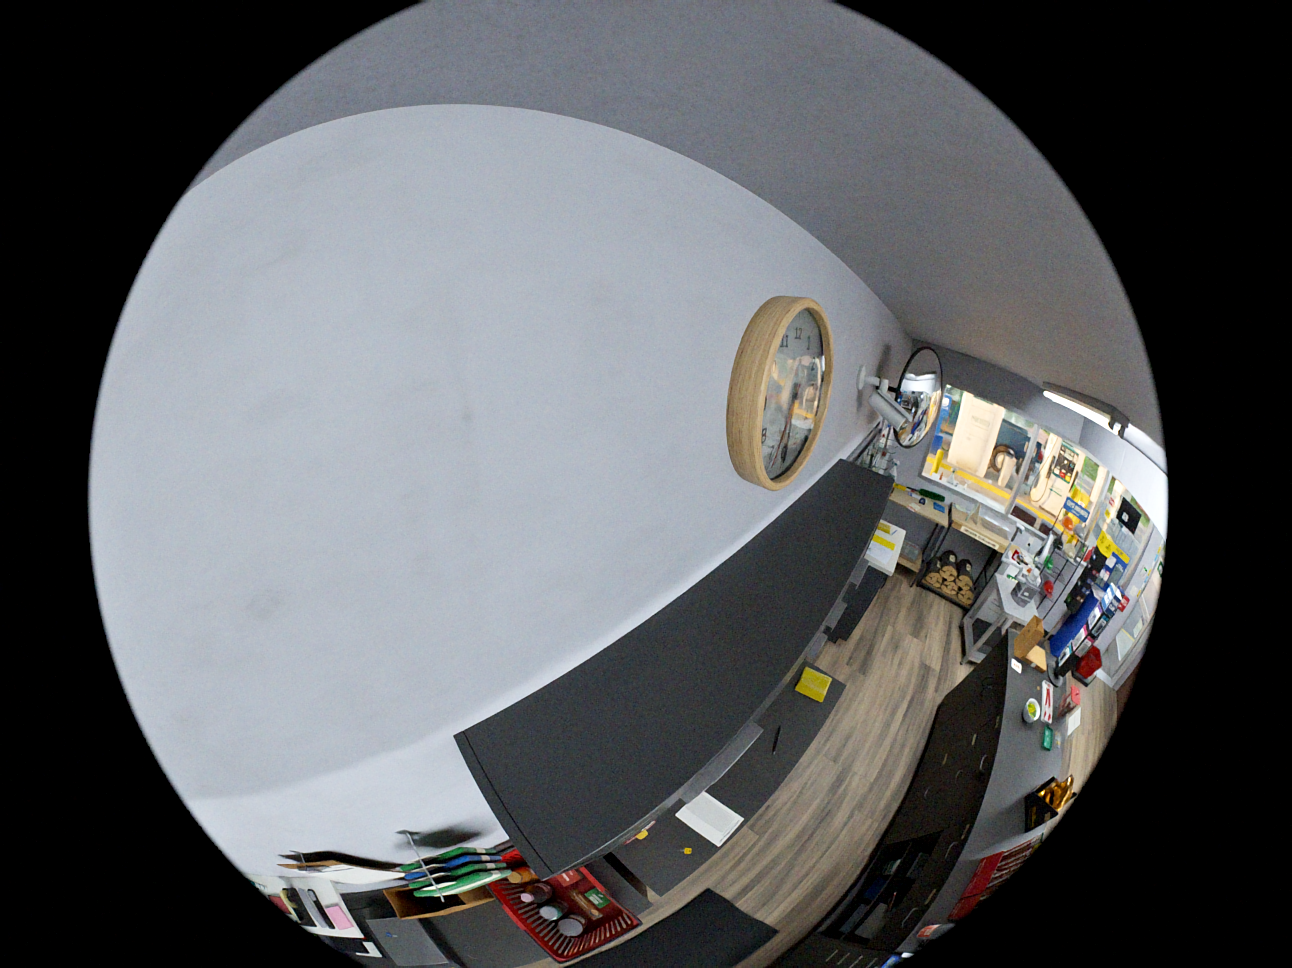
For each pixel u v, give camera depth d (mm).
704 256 257
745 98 87
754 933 455
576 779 249
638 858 624
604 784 245
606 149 152
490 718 305
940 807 537
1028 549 1559
